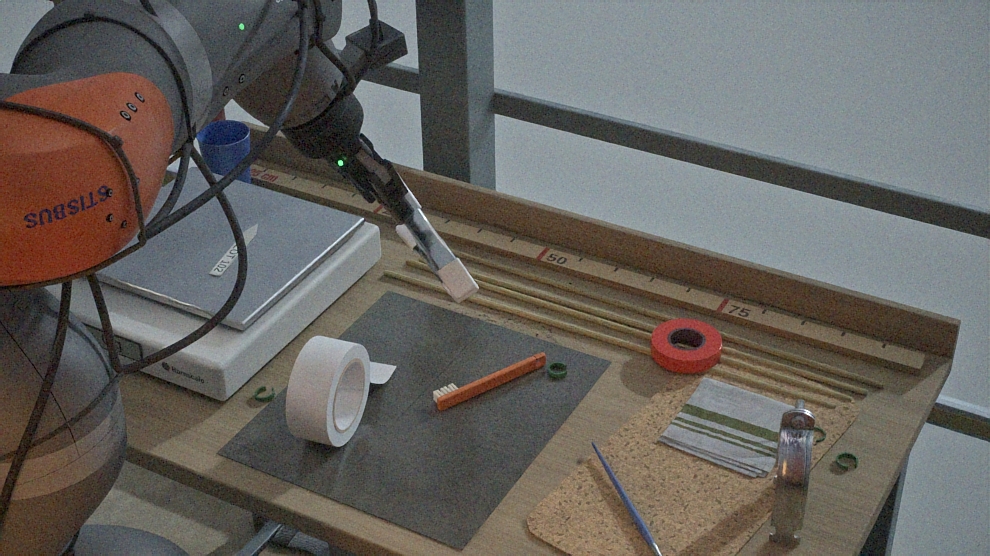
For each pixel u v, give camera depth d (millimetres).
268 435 1711
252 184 2163
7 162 898
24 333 1022
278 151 2192
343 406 1713
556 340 1847
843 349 1807
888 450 1671
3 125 908
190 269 1843
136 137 960
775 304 1888
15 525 1052
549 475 1649
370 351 1834
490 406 1744
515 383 1778
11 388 1007
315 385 1625
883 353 1793
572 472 1647
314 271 1868
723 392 1745
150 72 1040
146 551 1187
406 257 2002
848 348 1804
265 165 2206
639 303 1907
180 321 1788
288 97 1095
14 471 1014
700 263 1914
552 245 2019
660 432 1698
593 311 1885
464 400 1753
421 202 2102
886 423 1708
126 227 956
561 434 1704
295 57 1302
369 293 1937
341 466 1665
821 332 1830
